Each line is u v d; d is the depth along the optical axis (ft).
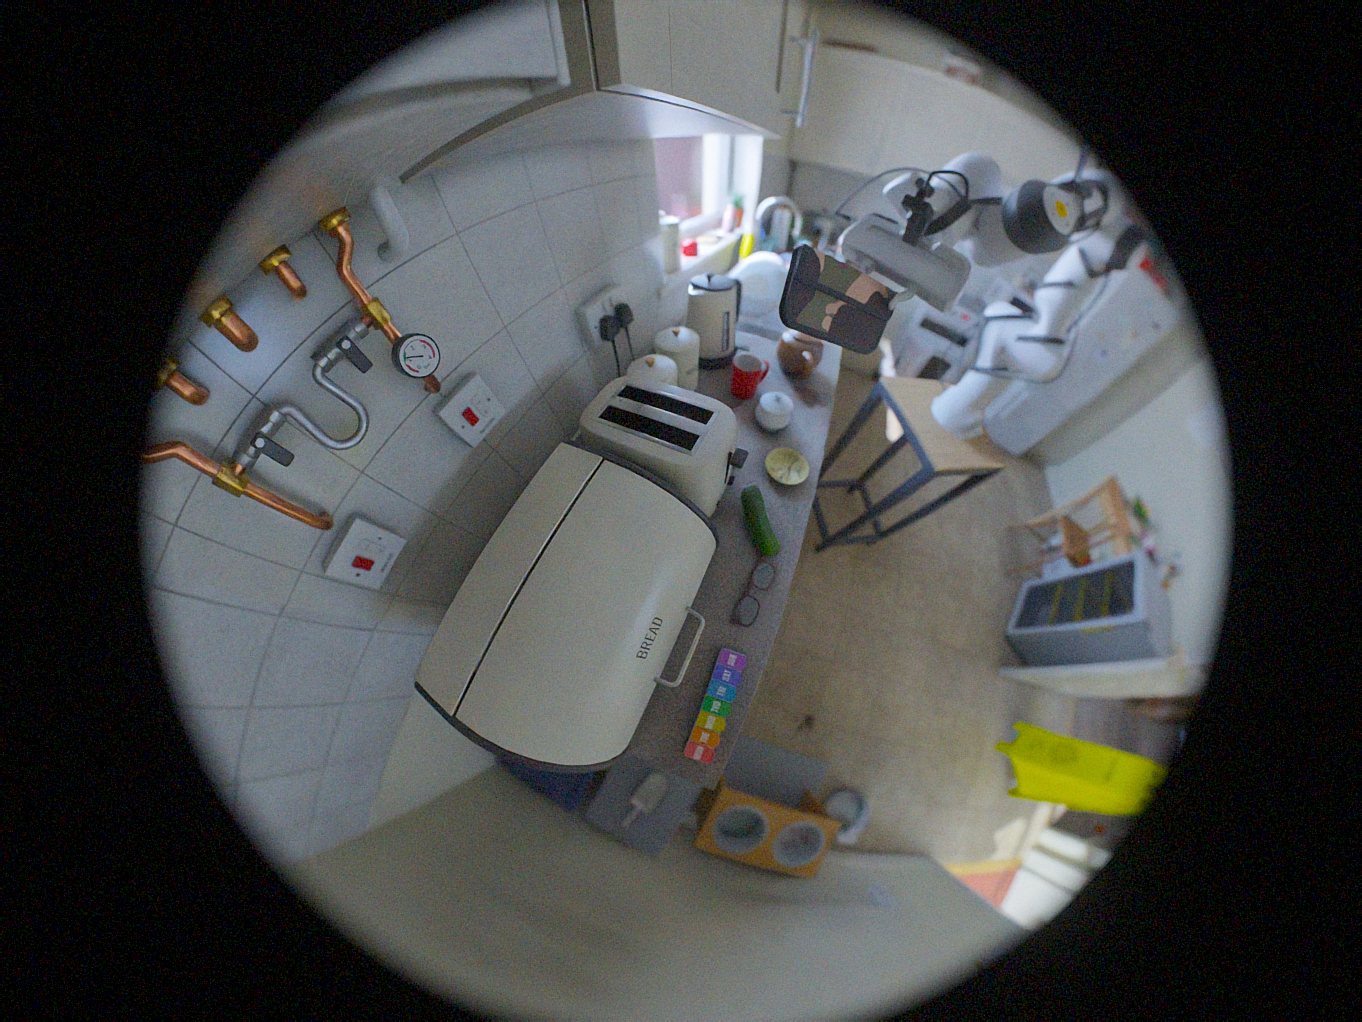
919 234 0.690
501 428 1.392
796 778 3.102
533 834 1.628
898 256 0.820
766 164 2.803
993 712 3.121
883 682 3.652
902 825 2.512
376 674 0.958
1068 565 3.444
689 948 0.871
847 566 4.537
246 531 0.355
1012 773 2.469
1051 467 5.313
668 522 1.188
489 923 0.611
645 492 1.158
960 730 3.102
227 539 0.290
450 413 1.005
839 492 5.196
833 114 2.344
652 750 1.178
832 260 0.843
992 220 0.523
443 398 1.002
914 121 1.790
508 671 0.810
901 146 2.345
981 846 1.912
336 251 0.346
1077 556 2.804
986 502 5.067
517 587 0.922
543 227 0.992
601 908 1.099
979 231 0.618
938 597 4.198
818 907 1.398
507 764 2.057
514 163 0.651
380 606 0.951
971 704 3.273
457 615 0.868
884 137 2.339
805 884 1.783
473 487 1.352
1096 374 2.610
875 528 4.417
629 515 1.107
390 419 0.806
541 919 0.815
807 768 3.159
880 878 1.804
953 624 3.954
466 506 1.345
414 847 0.844
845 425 5.998
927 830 2.370
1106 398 2.841
